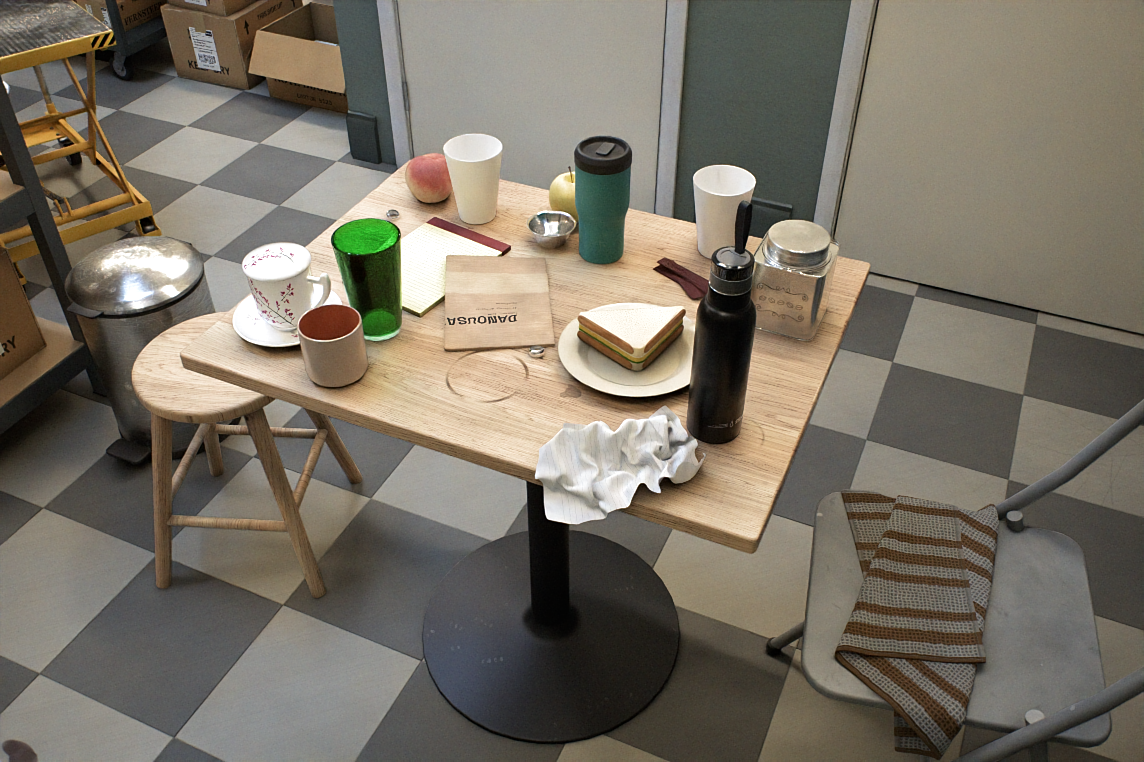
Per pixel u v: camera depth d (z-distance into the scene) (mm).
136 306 2024
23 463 2272
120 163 3330
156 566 1980
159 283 2056
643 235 1604
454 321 1425
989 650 1353
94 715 1793
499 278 1502
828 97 2588
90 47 2515
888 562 1447
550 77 2888
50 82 3809
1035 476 2236
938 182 2599
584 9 2724
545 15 2781
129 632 1927
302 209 3107
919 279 2780
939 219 2656
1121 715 1790
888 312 2698
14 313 2229
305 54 3489
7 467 2262
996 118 2448
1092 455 1420
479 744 1749
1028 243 2595
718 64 2658
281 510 1885
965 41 2375
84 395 2448
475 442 1245
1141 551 2073
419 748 1744
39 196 2122
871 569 1435
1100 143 2383
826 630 1378
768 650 1885
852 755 1733
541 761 1725
